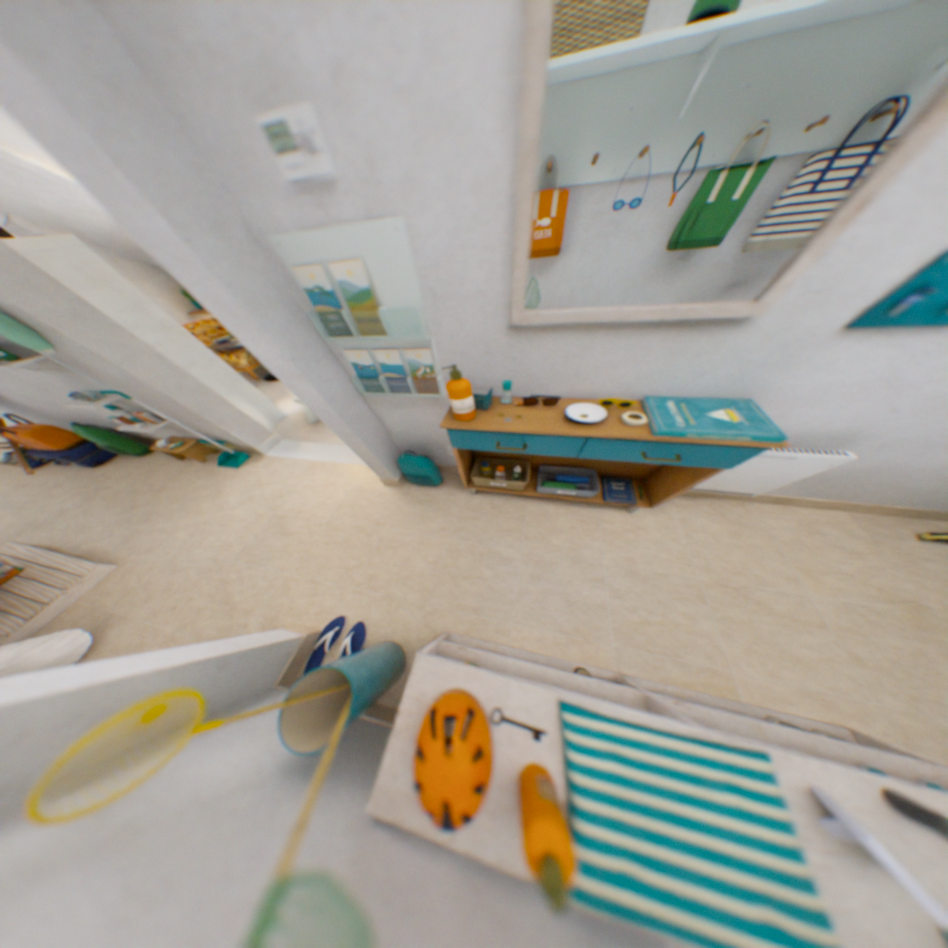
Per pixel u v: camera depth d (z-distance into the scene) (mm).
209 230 531
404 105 401
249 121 445
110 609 1244
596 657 942
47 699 430
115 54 392
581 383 834
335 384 941
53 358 1219
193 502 1714
